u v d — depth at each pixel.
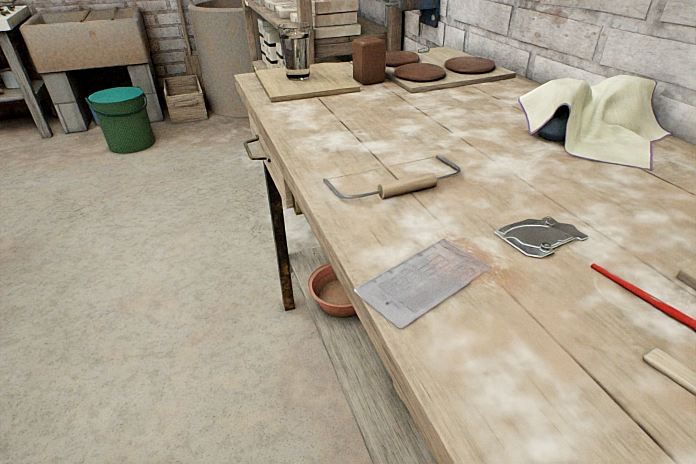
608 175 0.713
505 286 0.504
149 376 1.454
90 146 2.986
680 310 0.469
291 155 0.800
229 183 2.524
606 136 0.810
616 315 0.464
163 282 1.835
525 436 0.358
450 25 1.446
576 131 0.799
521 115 0.935
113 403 1.375
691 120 0.809
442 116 0.941
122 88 2.905
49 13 3.171
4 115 3.441
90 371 1.476
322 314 1.333
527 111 0.837
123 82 3.592
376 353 1.209
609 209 0.631
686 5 0.778
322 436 1.272
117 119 2.748
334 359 1.195
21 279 1.870
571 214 0.623
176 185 2.517
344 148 0.820
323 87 1.078
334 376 1.437
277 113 0.977
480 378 0.404
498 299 0.487
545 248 0.543
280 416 1.326
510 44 1.203
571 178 0.707
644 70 0.868
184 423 1.315
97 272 1.897
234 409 1.348
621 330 0.448
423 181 0.674
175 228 2.160
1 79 3.317
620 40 0.903
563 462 0.341
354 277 0.522
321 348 1.533
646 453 0.346
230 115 3.400
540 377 0.404
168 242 2.065
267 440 1.265
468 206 0.645
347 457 1.221
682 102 0.817
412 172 0.736
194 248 2.023
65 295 1.783
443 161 0.759
